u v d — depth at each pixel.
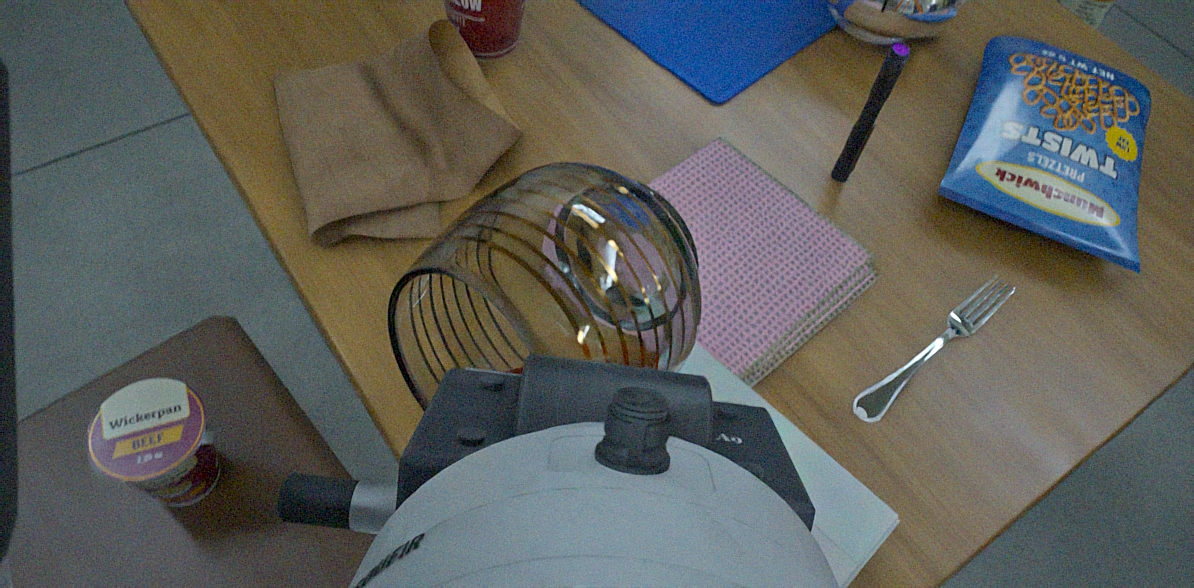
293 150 0.647
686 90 0.748
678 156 0.703
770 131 0.729
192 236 1.494
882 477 0.560
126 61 1.711
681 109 0.734
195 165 1.582
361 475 1.285
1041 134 0.699
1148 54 2.054
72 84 1.663
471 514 0.116
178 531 0.773
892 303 0.640
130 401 0.728
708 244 0.643
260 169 0.652
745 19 0.804
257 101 0.691
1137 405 0.611
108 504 0.780
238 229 1.512
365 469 1.290
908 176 0.716
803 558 0.122
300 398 1.344
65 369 1.333
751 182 0.682
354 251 0.619
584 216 0.254
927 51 0.810
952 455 0.574
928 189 0.709
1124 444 1.444
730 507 0.121
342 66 0.703
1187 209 0.726
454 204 0.652
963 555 0.535
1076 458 0.582
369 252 0.619
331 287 0.600
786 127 0.734
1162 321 0.656
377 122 0.661
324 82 0.682
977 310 0.644
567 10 0.792
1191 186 0.743
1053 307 0.653
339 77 0.689
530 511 0.112
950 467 0.569
